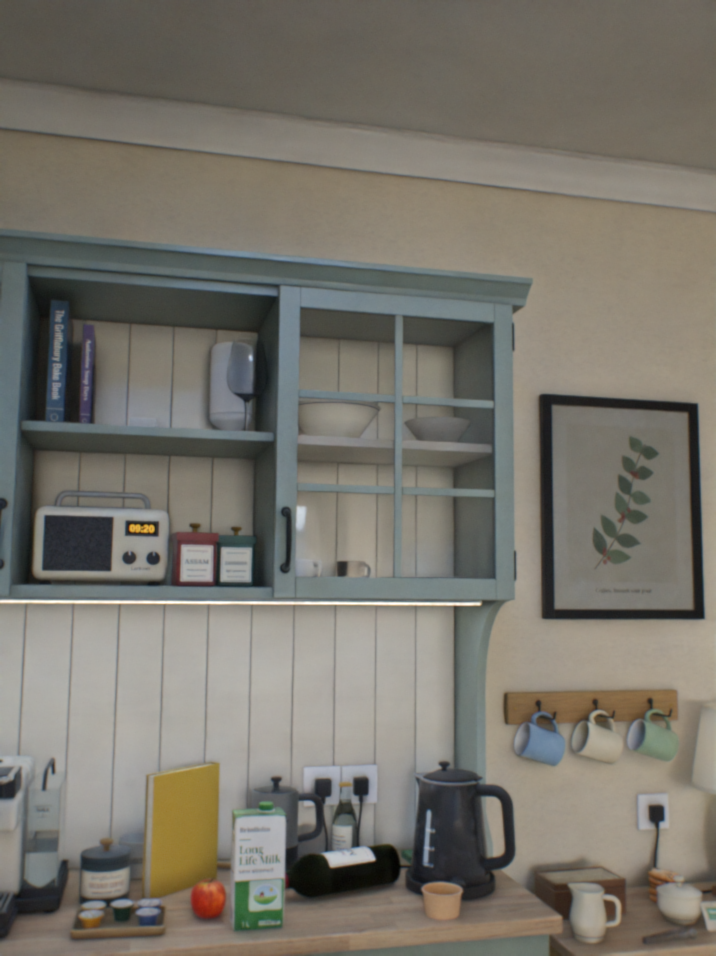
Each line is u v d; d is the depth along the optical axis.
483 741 2.060
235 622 2.098
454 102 2.148
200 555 1.845
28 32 1.891
